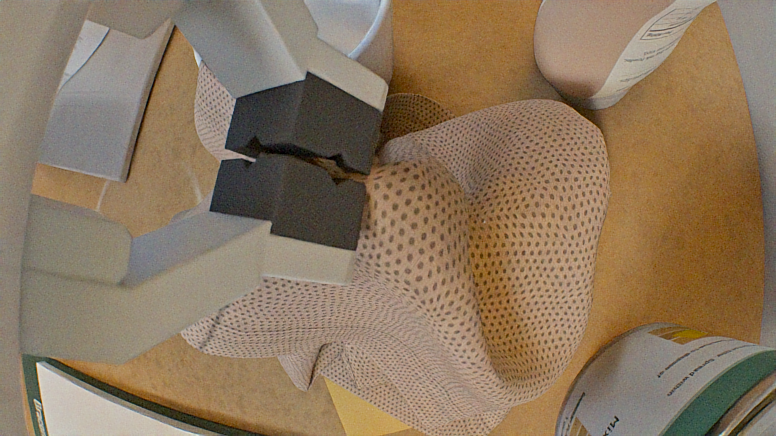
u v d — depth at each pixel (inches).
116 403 8.40
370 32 5.45
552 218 4.09
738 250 7.23
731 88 7.63
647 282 7.57
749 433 2.68
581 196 4.09
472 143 5.82
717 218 7.42
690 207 7.57
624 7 3.78
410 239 2.67
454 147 6.11
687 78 7.86
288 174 1.97
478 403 5.76
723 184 7.47
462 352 3.29
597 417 5.68
